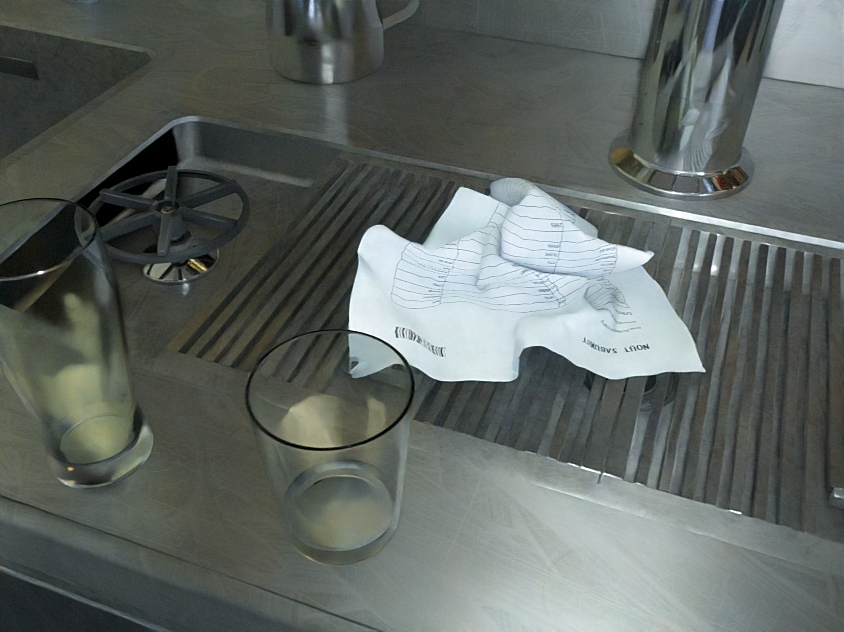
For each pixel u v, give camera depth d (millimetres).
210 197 616
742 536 395
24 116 930
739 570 383
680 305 532
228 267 626
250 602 367
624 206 621
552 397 470
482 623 362
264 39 836
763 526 406
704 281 551
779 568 384
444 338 505
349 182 700
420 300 531
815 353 500
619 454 439
